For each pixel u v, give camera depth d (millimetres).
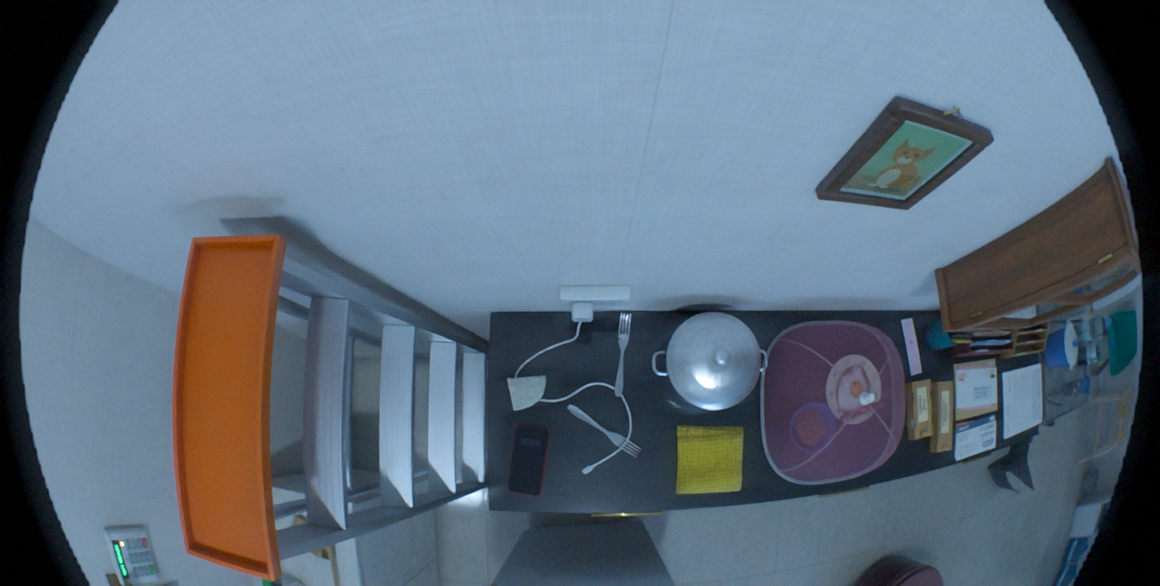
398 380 867
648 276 798
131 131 244
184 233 508
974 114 264
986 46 179
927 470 947
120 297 616
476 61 283
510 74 300
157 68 188
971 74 218
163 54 178
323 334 632
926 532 1659
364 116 332
